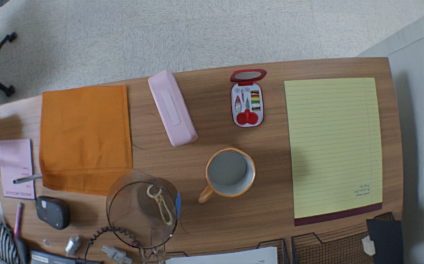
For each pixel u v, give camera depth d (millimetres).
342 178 594
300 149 596
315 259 593
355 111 598
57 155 595
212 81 604
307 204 593
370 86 598
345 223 595
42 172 571
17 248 566
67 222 553
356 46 1353
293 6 1359
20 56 1353
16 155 595
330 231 591
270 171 599
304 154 595
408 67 696
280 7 1358
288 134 601
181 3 1359
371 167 595
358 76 605
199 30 1355
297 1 1359
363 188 593
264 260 584
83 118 598
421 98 654
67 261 572
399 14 1361
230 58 1351
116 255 567
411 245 697
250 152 600
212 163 593
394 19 1359
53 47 1354
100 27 1356
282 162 599
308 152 595
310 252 594
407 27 642
